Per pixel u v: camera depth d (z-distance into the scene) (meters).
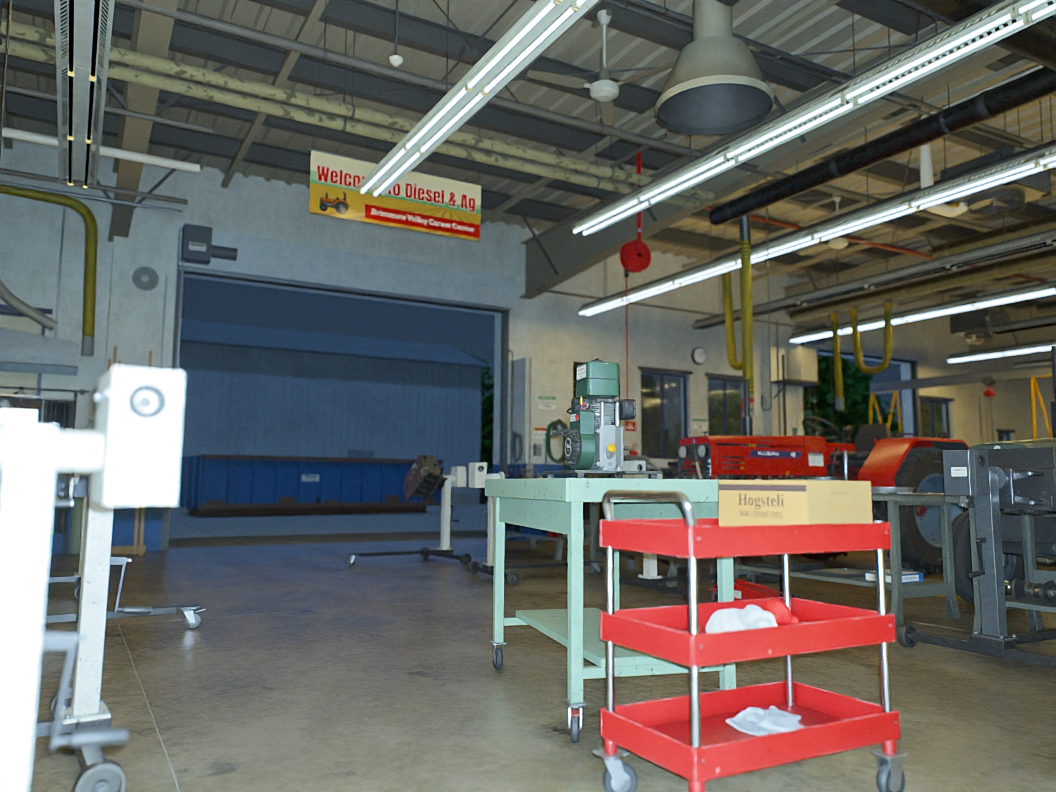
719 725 2.433
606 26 7.258
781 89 9.001
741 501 2.515
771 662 4.122
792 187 8.716
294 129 9.422
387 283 12.176
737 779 2.483
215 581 7.298
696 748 2.001
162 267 10.708
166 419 1.414
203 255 10.678
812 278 17.063
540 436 12.940
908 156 10.785
